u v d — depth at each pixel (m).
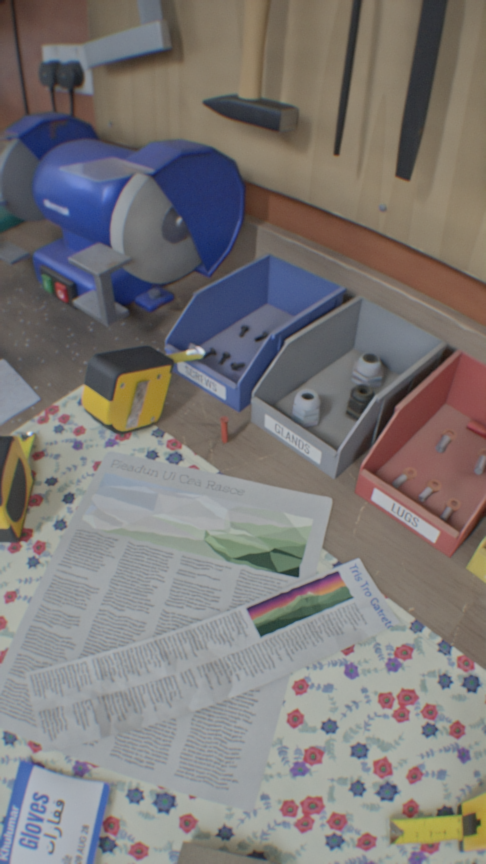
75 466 0.543
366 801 0.372
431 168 0.461
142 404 0.539
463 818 0.339
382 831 0.359
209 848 0.334
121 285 0.667
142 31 0.503
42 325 0.679
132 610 0.457
